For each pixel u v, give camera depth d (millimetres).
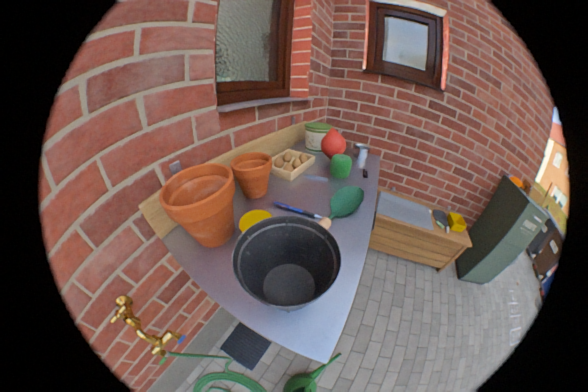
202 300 459
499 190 620
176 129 271
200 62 244
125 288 168
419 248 970
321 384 411
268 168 394
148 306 227
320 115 1059
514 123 354
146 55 123
